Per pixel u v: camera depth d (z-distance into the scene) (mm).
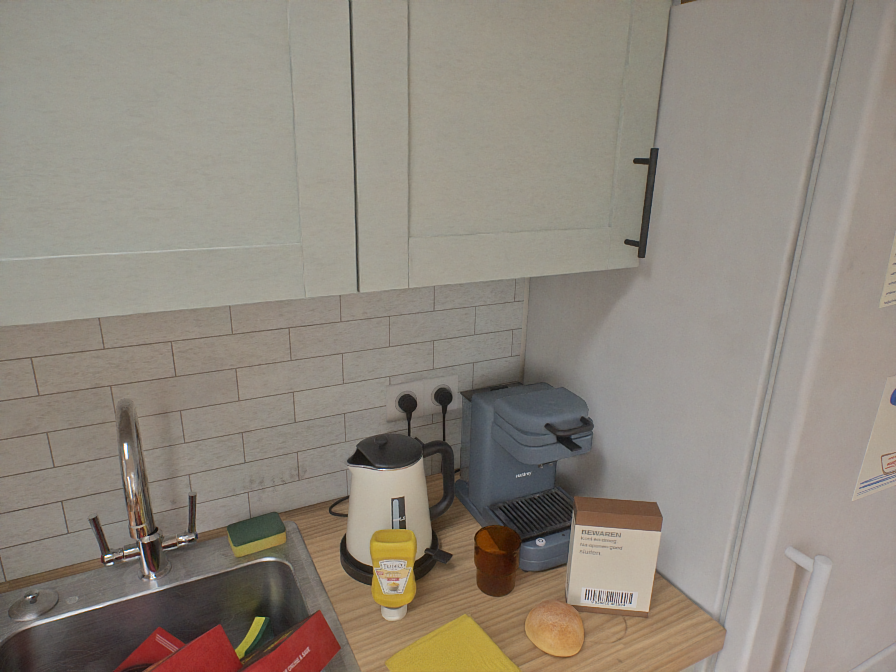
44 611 935
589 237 942
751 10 787
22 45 566
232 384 1085
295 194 722
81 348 955
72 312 642
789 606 944
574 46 840
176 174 657
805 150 748
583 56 851
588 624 944
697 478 968
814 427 820
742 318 857
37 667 932
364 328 1175
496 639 912
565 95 856
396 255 798
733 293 865
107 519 1052
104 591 986
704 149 878
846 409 847
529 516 1119
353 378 1196
